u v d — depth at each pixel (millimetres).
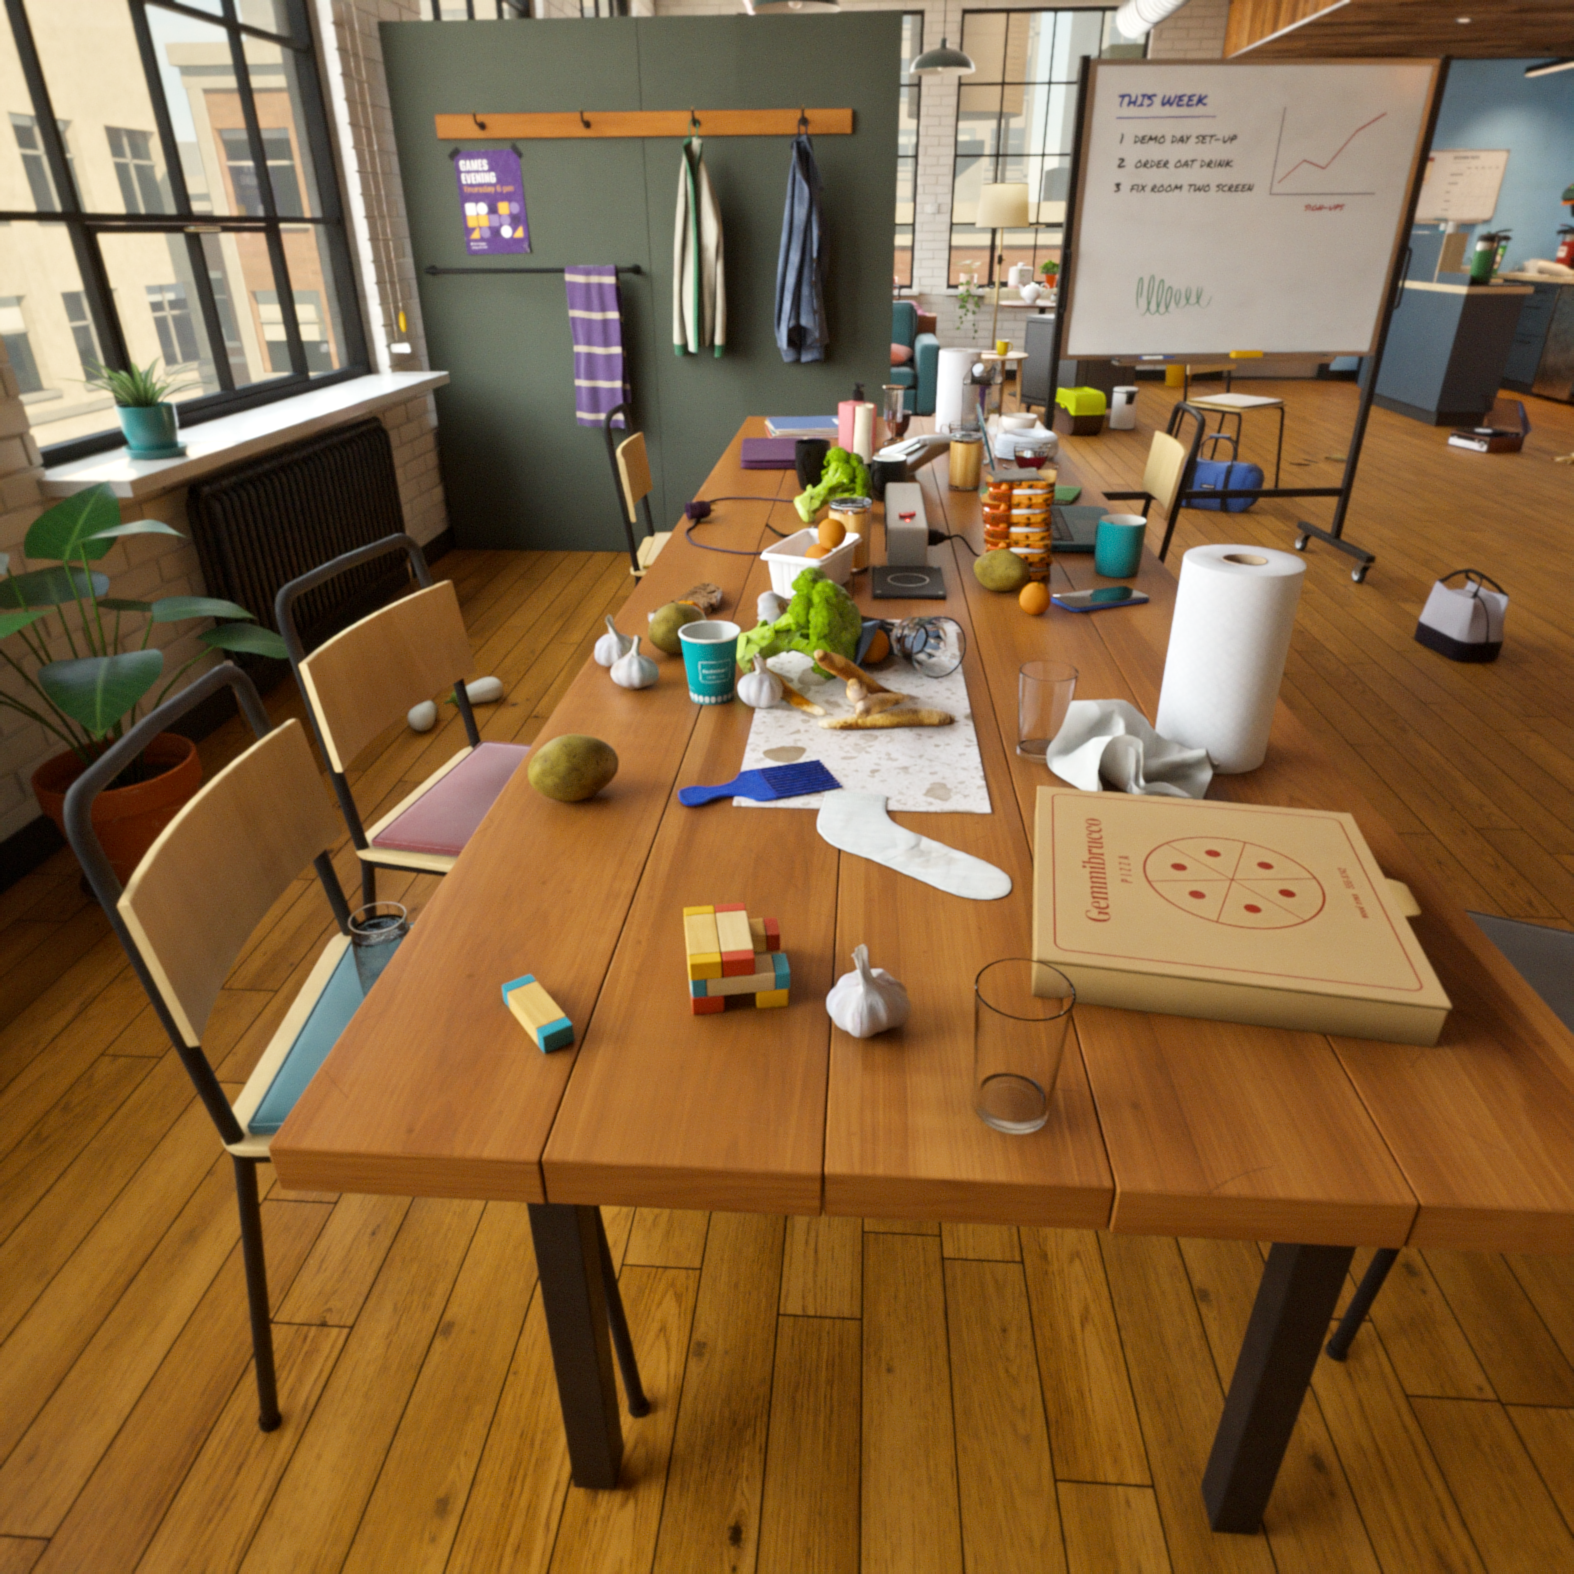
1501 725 3112
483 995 869
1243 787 1183
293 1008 1308
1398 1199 681
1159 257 3974
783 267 4125
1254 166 3853
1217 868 959
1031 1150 719
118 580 2727
